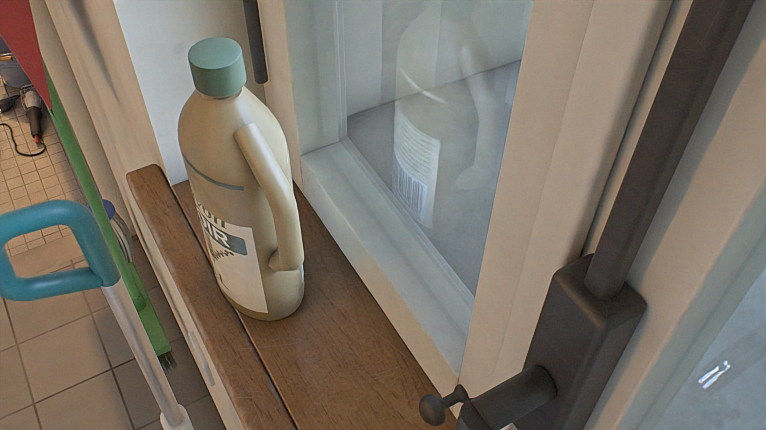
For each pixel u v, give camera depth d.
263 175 0.460
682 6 0.210
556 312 0.292
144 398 1.876
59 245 2.200
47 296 0.820
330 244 0.663
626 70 0.224
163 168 0.709
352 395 0.565
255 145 0.461
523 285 0.336
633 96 0.234
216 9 0.605
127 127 0.914
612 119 0.239
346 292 0.629
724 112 0.211
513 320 0.359
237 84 0.457
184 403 1.868
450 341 0.512
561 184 0.278
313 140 0.629
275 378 0.574
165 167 0.692
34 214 0.742
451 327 0.520
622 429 0.343
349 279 0.638
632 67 0.223
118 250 1.508
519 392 0.311
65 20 1.205
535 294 0.329
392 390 0.568
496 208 0.354
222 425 1.831
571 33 0.257
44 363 1.939
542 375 0.316
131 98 0.722
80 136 1.893
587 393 0.313
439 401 0.479
